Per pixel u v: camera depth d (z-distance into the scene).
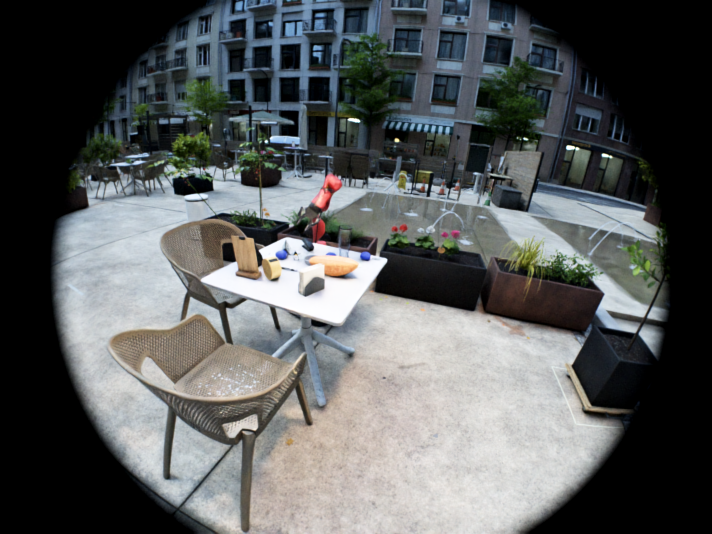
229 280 1.288
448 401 1.632
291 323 2.206
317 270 1.228
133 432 1.207
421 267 2.557
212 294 1.683
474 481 1.189
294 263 1.524
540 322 2.453
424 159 11.887
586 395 1.560
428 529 0.992
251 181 7.697
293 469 1.194
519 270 2.566
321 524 0.990
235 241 1.254
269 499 1.057
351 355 1.919
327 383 1.691
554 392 1.721
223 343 1.296
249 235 2.923
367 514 1.043
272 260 1.289
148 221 4.276
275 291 1.235
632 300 2.942
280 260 1.545
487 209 7.238
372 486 1.155
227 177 9.122
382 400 1.609
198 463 1.147
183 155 5.946
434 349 2.066
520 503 1.075
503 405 1.618
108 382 1.447
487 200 7.981
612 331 1.622
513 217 6.638
